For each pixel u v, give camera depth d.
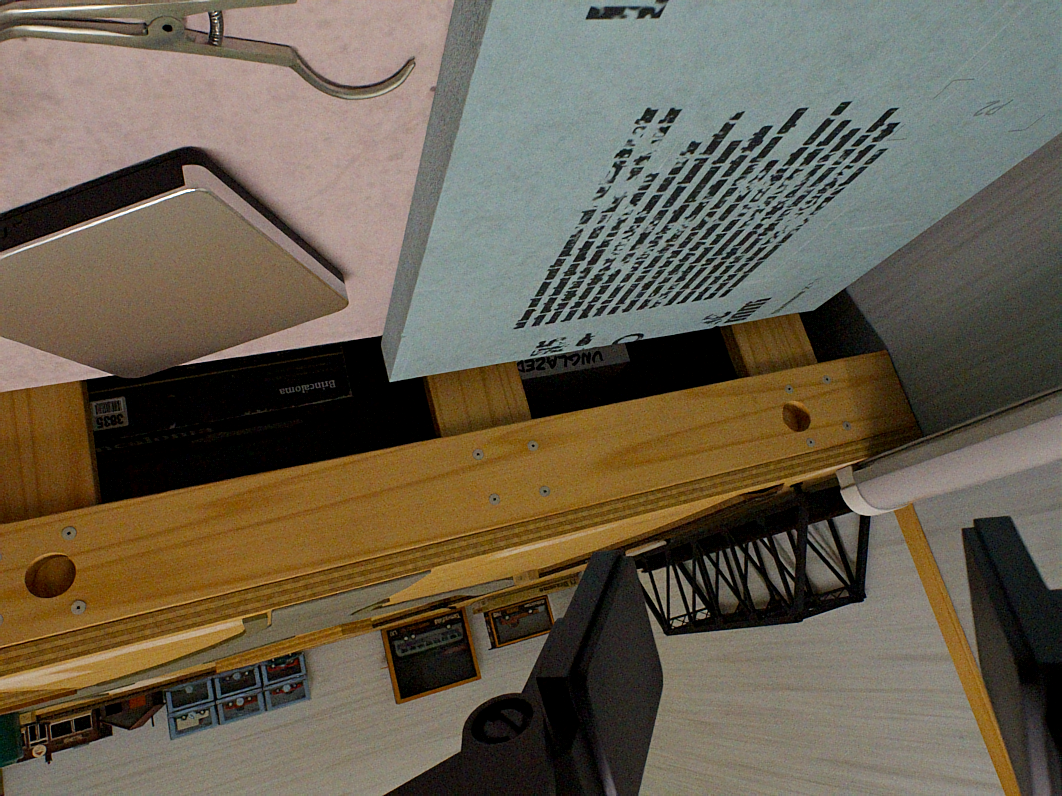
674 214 0.422
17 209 0.321
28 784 1.376
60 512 0.477
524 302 0.485
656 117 0.328
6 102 0.267
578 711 0.117
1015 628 0.102
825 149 0.398
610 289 0.504
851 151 0.407
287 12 0.263
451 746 1.576
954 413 0.638
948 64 0.351
